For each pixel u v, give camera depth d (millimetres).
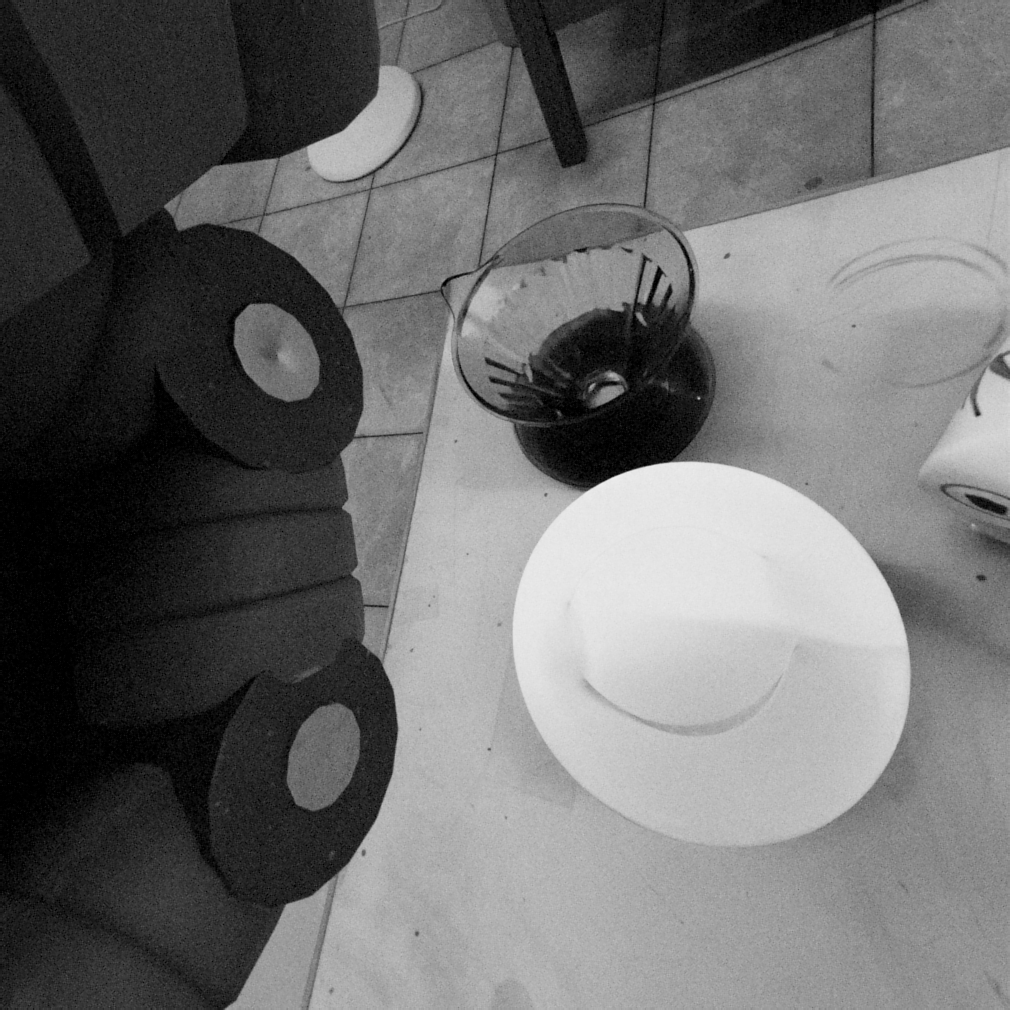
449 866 290
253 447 52
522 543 336
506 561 335
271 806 50
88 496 50
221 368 51
